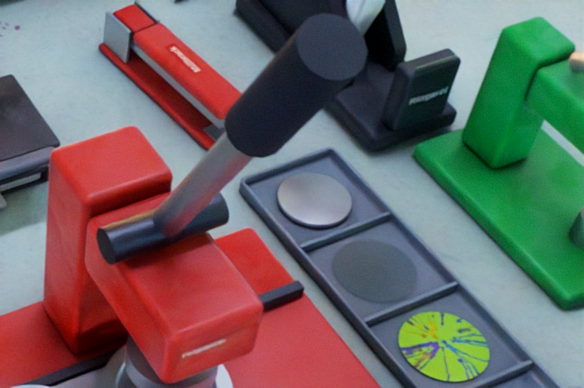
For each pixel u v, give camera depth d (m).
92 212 0.752
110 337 0.854
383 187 0.996
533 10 1.146
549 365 0.887
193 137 1.024
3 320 0.873
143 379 0.759
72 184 0.756
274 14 1.097
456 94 1.070
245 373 0.850
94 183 0.754
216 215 0.729
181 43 1.040
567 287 0.916
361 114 1.021
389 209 0.965
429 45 1.111
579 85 0.901
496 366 0.881
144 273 0.722
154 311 0.705
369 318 0.895
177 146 1.020
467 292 0.913
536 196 0.974
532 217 0.960
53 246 0.818
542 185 0.982
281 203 0.970
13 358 0.852
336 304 0.912
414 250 0.949
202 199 0.663
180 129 1.033
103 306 0.825
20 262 0.934
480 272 0.941
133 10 1.070
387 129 1.010
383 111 1.009
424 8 1.145
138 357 0.765
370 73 1.054
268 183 0.991
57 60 1.086
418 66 0.973
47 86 1.063
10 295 0.914
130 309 0.730
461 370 0.876
